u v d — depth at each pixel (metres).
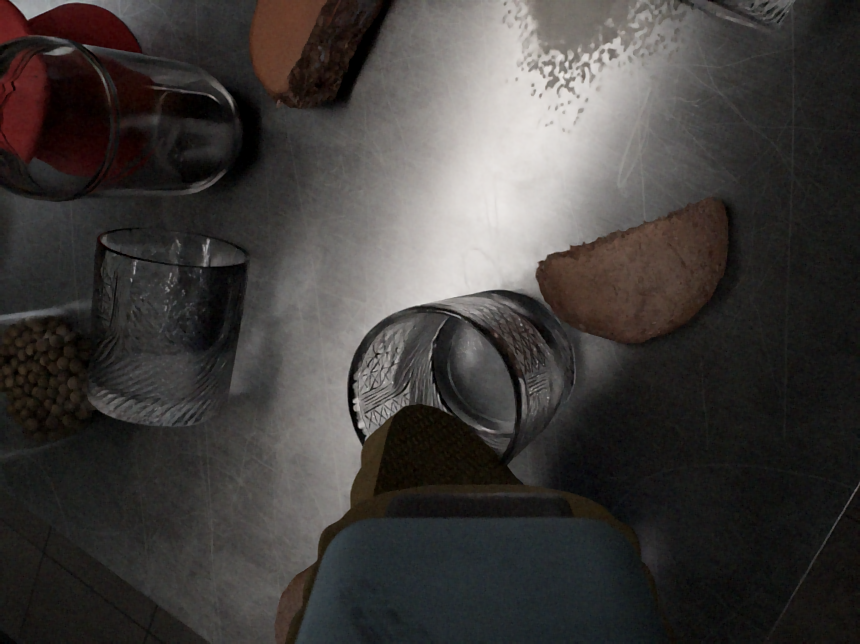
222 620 0.591
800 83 0.407
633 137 0.441
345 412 0.531
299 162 0.522
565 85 0.451
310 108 0.514
